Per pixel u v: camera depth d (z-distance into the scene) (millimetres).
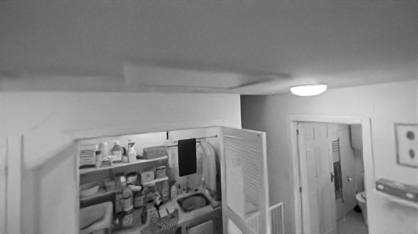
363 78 1135
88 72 696
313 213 2393
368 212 1576
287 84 1321
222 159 1927
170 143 2542
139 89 1319
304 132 2400
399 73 982
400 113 1393
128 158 2083
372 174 1546
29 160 1179
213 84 1182
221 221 2156
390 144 1448
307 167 2383
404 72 954
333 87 1690
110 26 325
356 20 334
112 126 1434
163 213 2045
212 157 2257
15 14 275
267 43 441
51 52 453
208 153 2392
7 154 1130
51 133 1242
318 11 297
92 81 904
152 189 1938
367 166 1578
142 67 591
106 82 950
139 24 321
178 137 2607
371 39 438
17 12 270
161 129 1618
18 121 1162
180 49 463
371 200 1555
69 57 499
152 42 409
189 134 2698
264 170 1334
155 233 1728
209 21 319
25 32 337
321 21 333
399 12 310
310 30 372
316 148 2495
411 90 1337
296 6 280
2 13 272
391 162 1444
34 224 691
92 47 428
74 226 1194
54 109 1257
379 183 1387
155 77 861
